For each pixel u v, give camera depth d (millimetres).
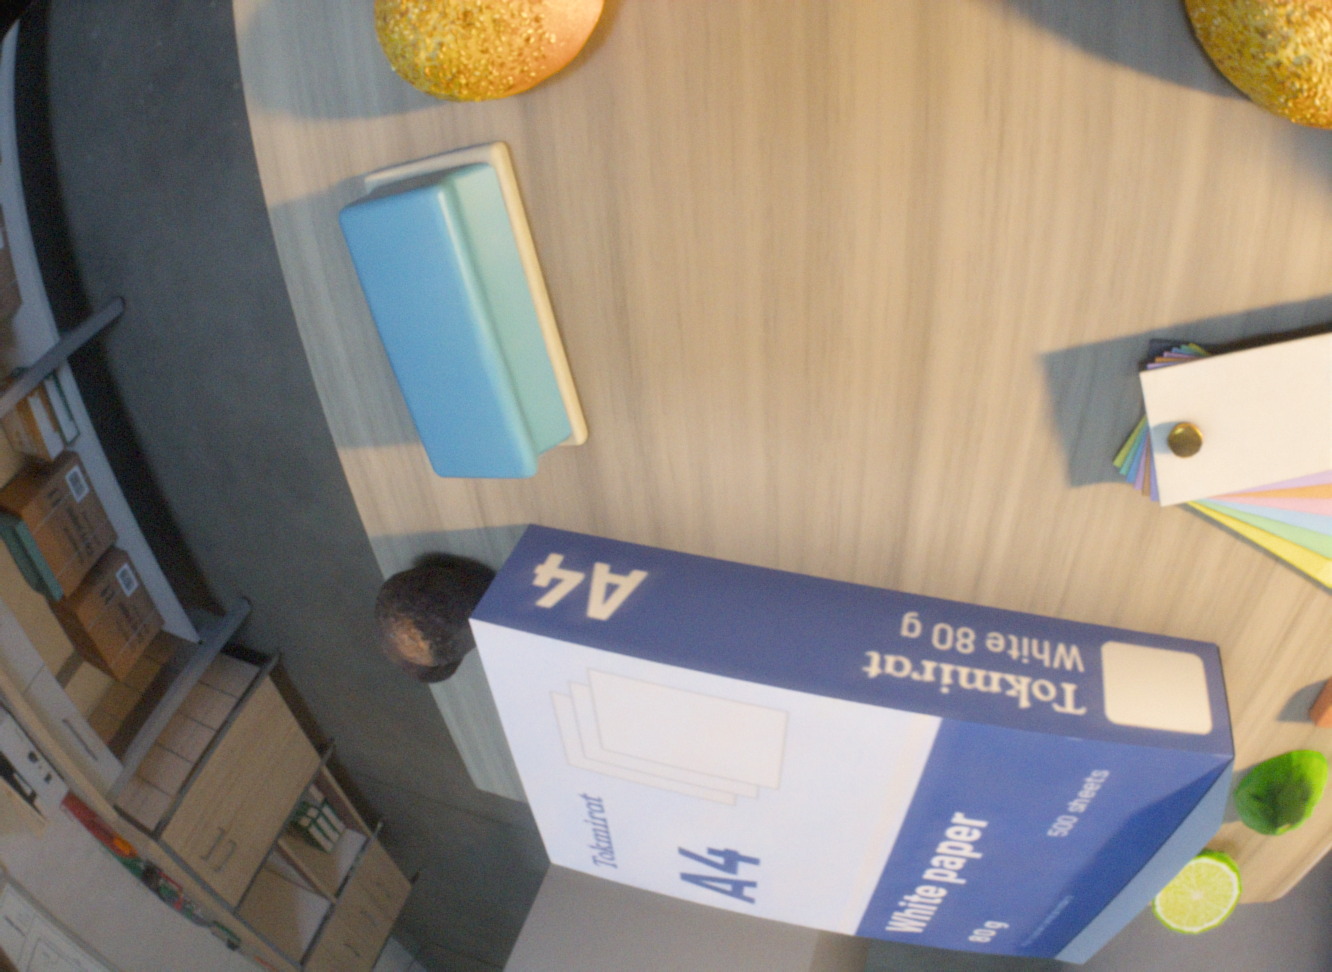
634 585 329
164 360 1748
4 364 1669
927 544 304
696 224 251
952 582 312
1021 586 303
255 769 2338
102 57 1192
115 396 1918
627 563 339
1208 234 198
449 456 296
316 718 2723
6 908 1568
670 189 245
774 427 291
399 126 253
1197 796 265
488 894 3393
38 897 1788
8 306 1408
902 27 192
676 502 327
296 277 308
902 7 188
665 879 424
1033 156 204
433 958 4871
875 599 320
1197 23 147
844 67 205
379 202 235
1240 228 192
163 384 1808
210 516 2110
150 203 1437
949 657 295
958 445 273
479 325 256
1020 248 223
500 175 249
